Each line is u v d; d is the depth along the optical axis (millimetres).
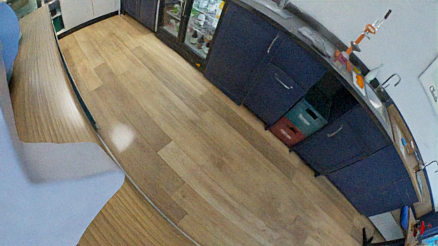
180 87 1563
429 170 749
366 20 840
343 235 1177
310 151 1344
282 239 1060
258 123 1617
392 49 787
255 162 1380
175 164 1174
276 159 1459
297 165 1493
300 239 1086
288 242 1053
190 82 1633
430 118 666
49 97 143
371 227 1307
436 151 641
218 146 1359
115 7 1803
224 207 1107
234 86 1518
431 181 718
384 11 662
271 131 1600
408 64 715
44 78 150
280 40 986
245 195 1199
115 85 1351
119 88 1349
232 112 1590
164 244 117
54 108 140
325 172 1332
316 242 1091
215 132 1420
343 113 990
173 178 1116
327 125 1130
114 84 1353
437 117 581
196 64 1703
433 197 664
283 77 1139
